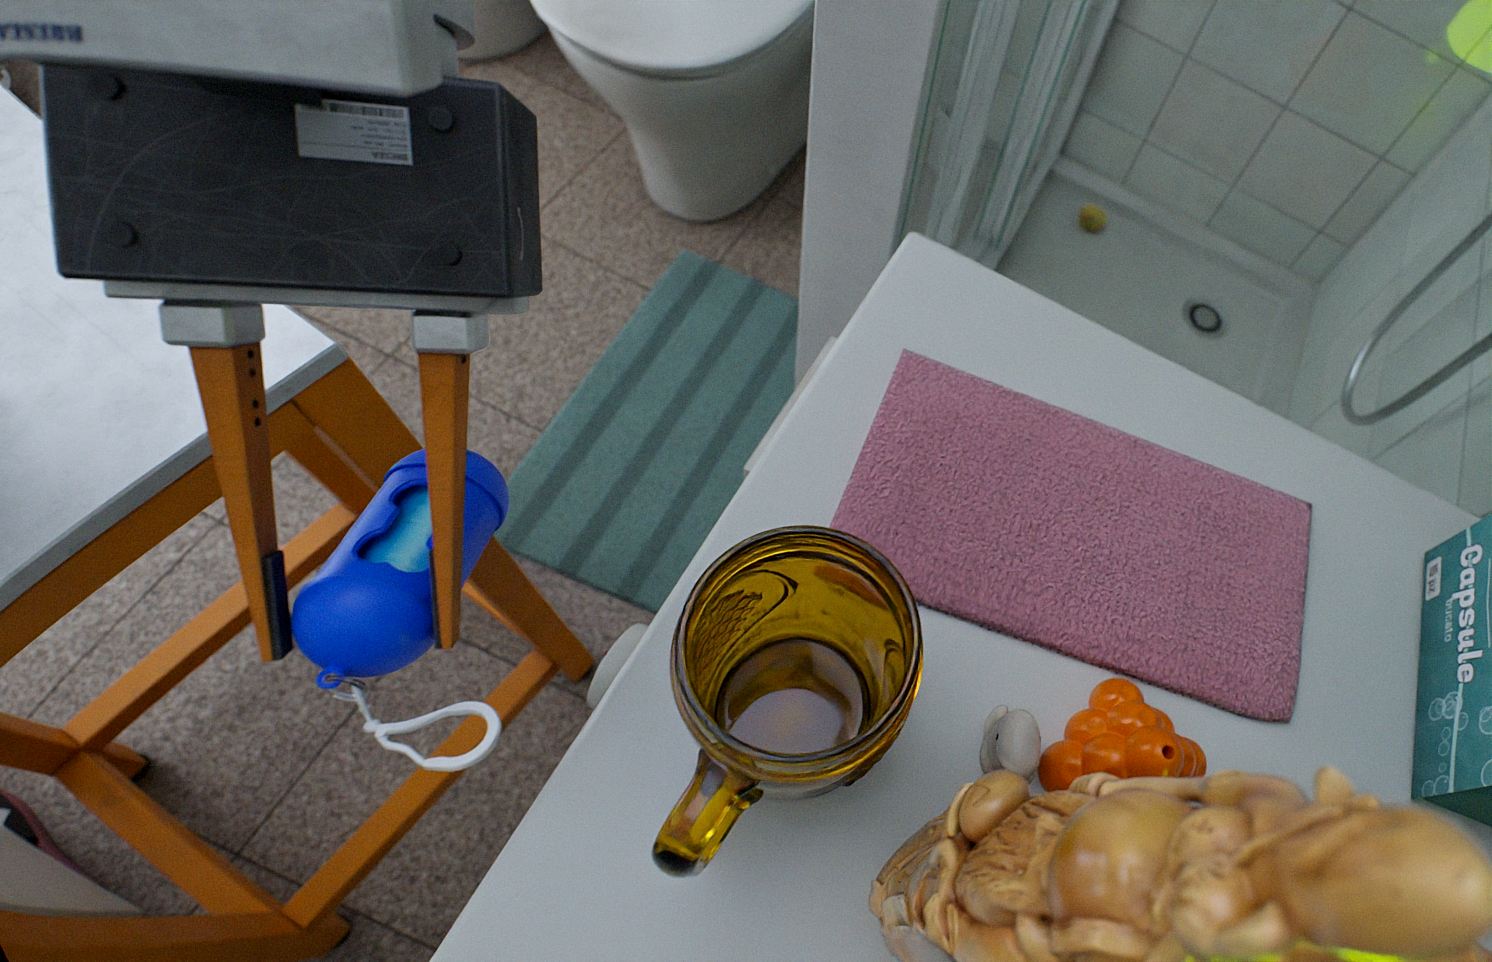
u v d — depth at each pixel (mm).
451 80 216
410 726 254
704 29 1132
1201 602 463
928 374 483
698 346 1405
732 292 1467
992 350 516
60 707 971
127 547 419
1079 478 479
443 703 1079
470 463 288
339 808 1001
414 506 276
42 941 518
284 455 1164
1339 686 472
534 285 259
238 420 227
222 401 225
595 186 1502
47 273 433
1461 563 485
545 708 1107
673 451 1310
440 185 220
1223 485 501
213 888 835
